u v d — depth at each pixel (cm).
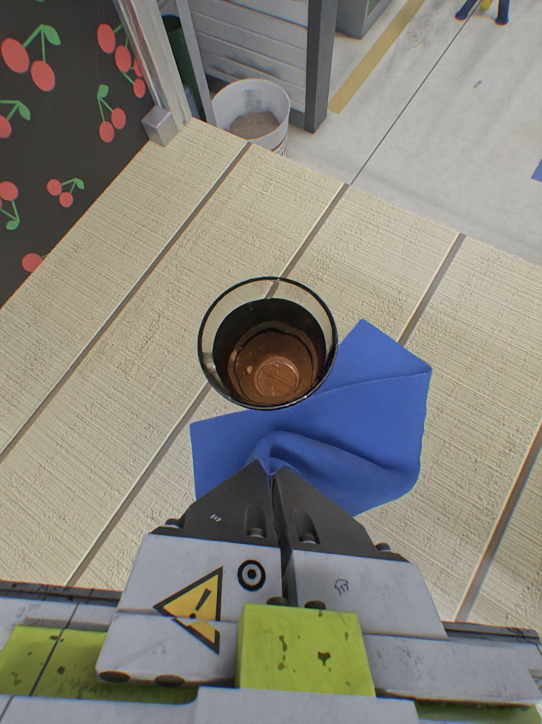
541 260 114.2
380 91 142.6
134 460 30.1
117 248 36.9
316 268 34.0
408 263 33.3
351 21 148.5
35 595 8.9
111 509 29.1
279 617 7.2
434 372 30.0
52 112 30.6
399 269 33.2
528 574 25.1
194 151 40.0
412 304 32.0
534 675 9.3
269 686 6.2
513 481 26.9
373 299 32.5
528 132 129.8
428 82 141.7
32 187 32.4
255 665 6.4
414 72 144.0
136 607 7.7
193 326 33.4
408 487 24.6
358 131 137.5
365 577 9.5
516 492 26.7
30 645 7.4
